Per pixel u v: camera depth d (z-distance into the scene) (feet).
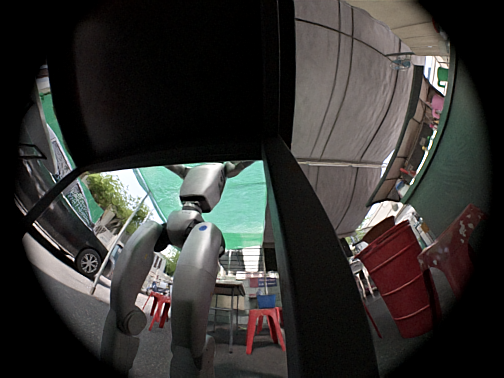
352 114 6.158
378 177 9.661
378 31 2.285
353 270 9.141
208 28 0.386
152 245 0.996
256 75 0.568
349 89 5.072
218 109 0.671
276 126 0.584
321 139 7.821
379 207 11.152
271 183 0.327
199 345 0.347
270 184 0.341
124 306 0.414
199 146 0.631
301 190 0.291
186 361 0.218
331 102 5.789
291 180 0.324
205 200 1.653
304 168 9.350
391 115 5.571
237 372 0.693
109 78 0.411
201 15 0.327
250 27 0.401
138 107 0.595
